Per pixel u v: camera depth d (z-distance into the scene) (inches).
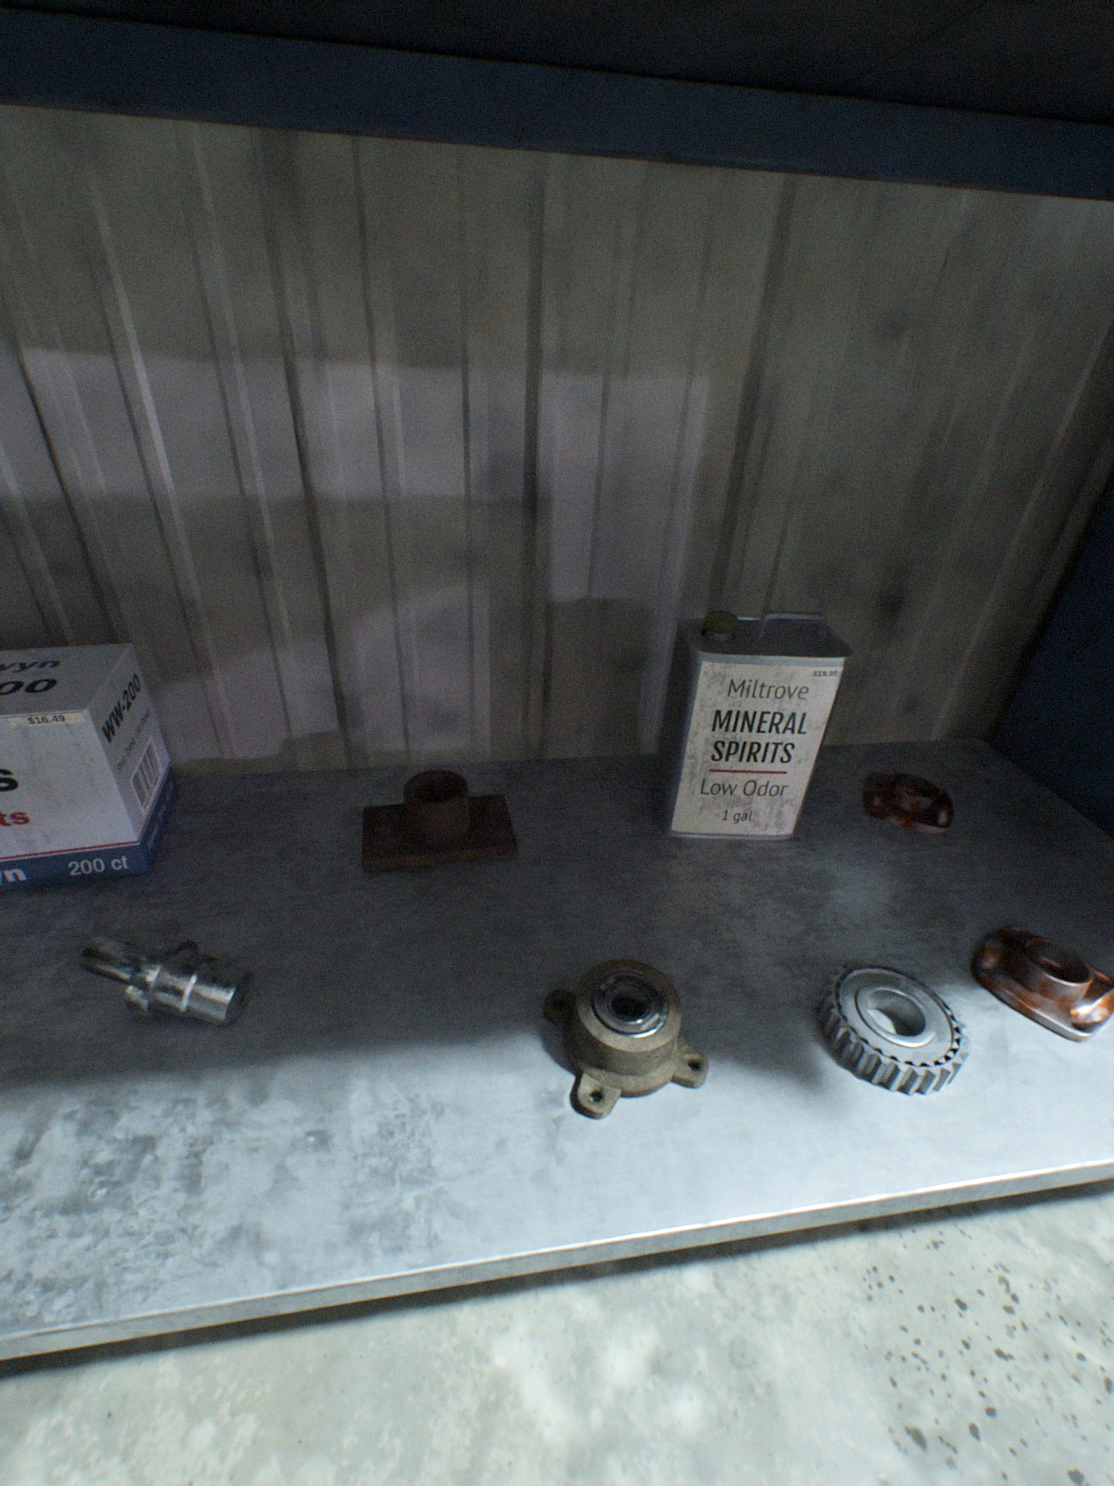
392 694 35.57
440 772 29.48
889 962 23.45
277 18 18.45
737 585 35.03
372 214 24.62
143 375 26.33
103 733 24.17
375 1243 16.59
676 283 27.35
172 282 24.95
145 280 24.80
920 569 36.21
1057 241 28.59
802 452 31.75
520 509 31.33
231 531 29.98
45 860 25.75
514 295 26.75
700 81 21.34
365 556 31.45
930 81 20.66
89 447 27.35
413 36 19.19
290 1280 15.88
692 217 26.23
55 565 29.66
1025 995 23.28
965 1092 20.59
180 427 27.51
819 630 27.05
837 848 30.33
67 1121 18.78
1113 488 35.29
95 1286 15.63
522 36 18.85
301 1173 17.88
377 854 27.84
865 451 32.27
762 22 17.36
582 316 27.49
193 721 34.71
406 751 37.58
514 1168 18.20
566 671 36.38
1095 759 32.75
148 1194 17.31
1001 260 28.12
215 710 34.39
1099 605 32.21
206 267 24.74
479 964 23.99
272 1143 18.50
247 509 29.46
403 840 28.66
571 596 34.07
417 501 30.46
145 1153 18.15
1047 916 27.19
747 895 27.53
